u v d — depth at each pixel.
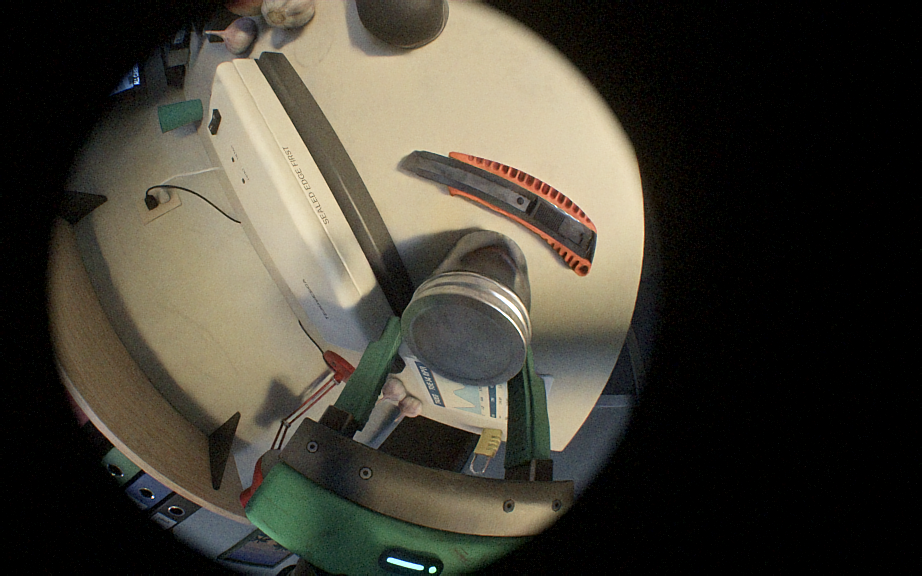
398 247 0.199
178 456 0.200
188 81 0.265
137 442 0.133
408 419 0.694
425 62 0.079
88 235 0.202
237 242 0.492
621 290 0.062
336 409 0.074
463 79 0.074
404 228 0.181
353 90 0.122
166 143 0.330
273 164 0.131
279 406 0.519
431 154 0.115
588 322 0.092
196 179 0.408
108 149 0.200
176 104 0.235
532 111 0.061
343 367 0.511
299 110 0.133
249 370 0.481
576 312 0.099
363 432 0.714
